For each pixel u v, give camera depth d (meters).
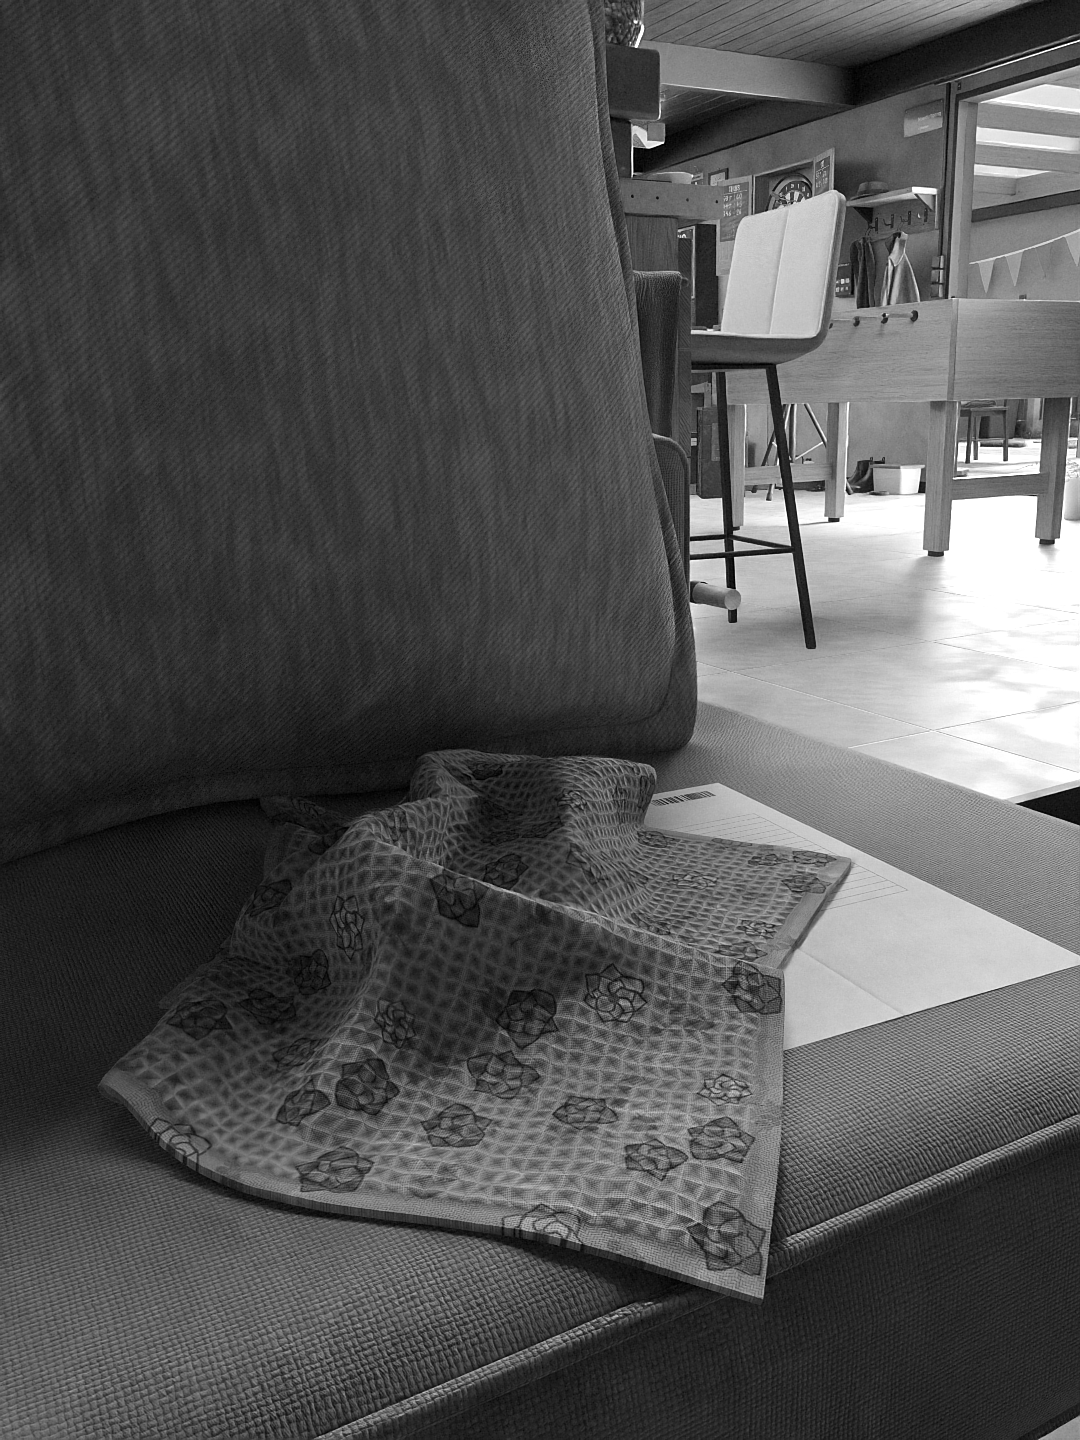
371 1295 0.277
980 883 0.498
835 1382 0.310
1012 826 0.562
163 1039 0.359
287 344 0.539
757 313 2.967
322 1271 0.284
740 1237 0.297
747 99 8.055
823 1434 0.312
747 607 3.526
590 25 0.678
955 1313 0.328
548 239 0.617
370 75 0.568
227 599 0.531
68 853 0.559
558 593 0.617
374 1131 0.333
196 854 0.553
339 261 0.552
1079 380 4.596
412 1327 0.271
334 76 0.559
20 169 0.495
